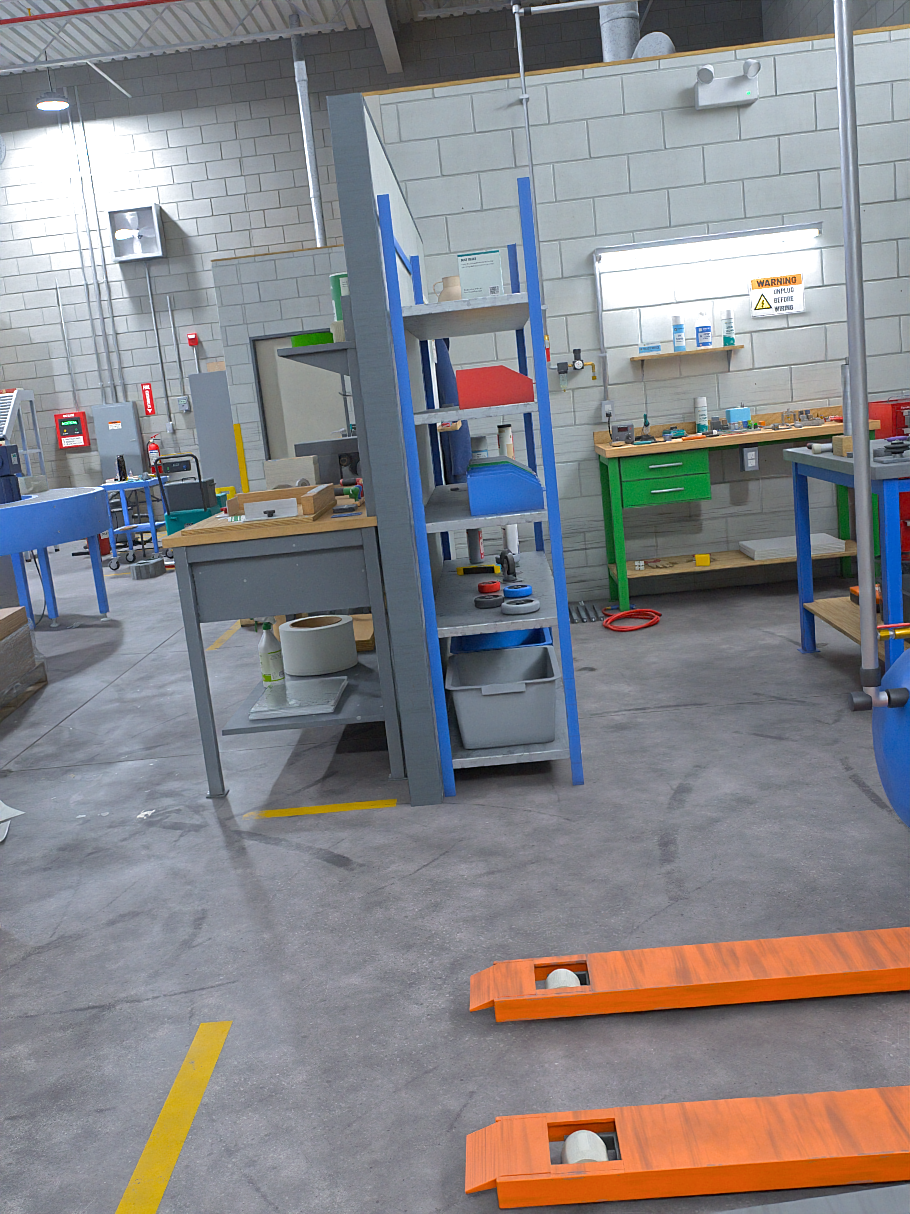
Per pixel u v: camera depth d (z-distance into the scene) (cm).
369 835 337.9
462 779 378.1
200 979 261.5
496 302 334.5
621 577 601.4
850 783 336.8
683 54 605.4
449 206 624.5
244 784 398.0
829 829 305.7
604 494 642.3
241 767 417.9
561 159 617.8
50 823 379.7
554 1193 172.7
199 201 1340.5
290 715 395.8
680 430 620.0
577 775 360.2
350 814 357.1
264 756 428.3
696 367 635.4
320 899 297.3
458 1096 207.1
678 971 227.4
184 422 1389.7
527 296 333.8
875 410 615.2
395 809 357.1
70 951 283.1
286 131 1322.2
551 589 399.5
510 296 334.0
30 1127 212.0
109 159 1335.8
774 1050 210.4
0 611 571.6
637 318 631.7
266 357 1204.5
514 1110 201.3
